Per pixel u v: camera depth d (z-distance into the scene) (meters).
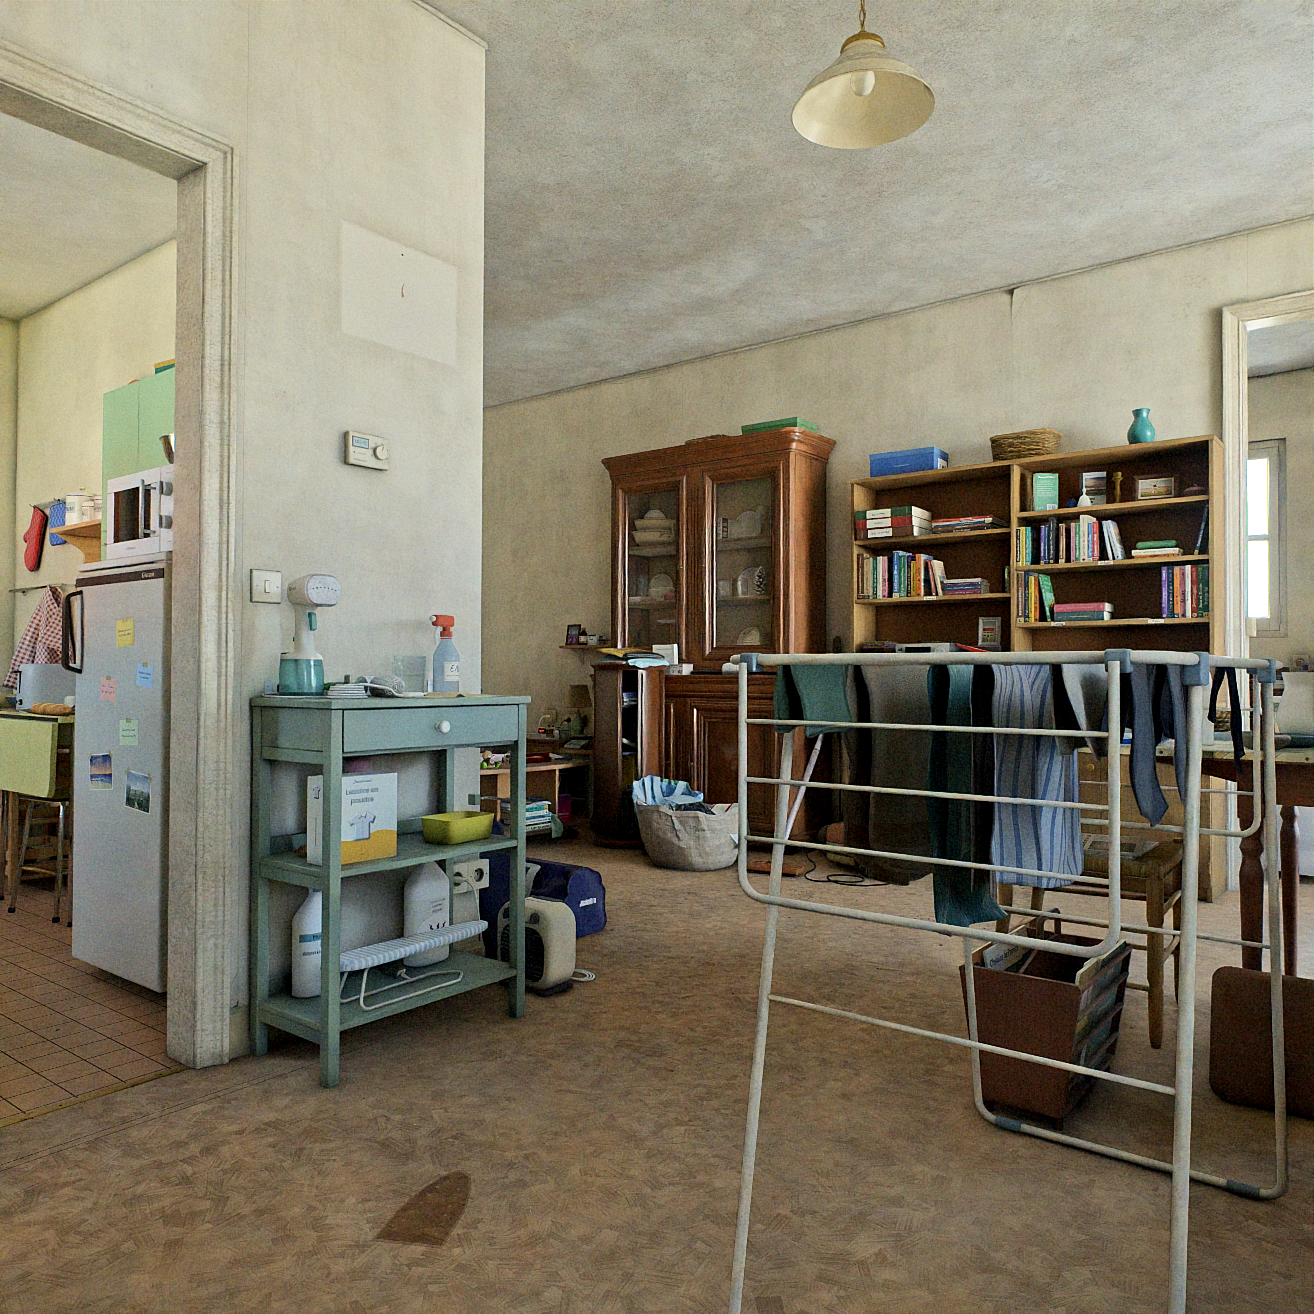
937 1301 1.464
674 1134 1.991
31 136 3.219
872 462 5.080
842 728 1.434
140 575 2.787
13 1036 2.511
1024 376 4.868
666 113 3.414
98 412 4.364
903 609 5.211
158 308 4.043
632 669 5.243
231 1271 1.531
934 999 2.825
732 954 3.269
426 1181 1.804
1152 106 3.361
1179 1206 1.063
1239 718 1.675
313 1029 2.249
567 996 2.838
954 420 5.080
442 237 2.908
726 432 5.938
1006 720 1.320
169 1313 1.430
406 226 2.807
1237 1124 2.046
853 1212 1.705
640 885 4.327
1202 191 3.950
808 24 2.944
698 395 6.068
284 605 2.503
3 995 2.828
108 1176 1.817
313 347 2.573
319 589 2.375
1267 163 3.732
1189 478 4.399
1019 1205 1.730
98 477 4.354
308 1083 2.231
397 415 2.778
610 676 5.307
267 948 2.406
